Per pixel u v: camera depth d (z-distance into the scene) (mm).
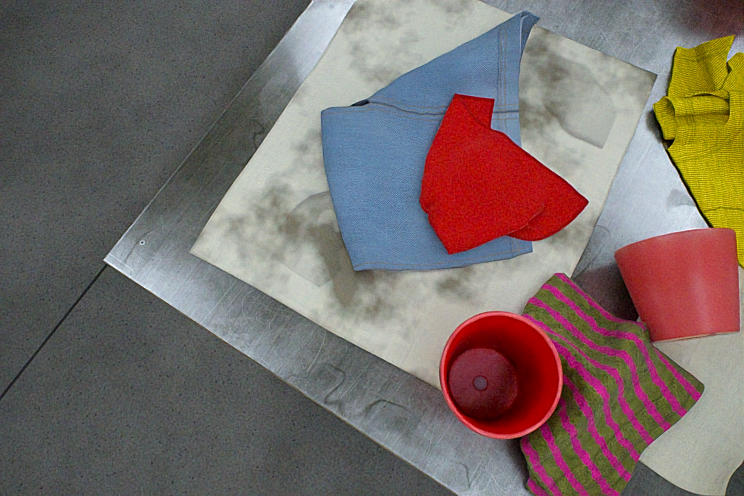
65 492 1400
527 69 718
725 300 529
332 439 1435
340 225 636
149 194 1653
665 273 542
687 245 534
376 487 1398
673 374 568
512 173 665
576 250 641
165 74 1782
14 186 1664
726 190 657
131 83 1772
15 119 1735
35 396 1474
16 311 1546
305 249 645
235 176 676
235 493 1397
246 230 653
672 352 605
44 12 1862
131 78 1778
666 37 733
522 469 570
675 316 538
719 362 601
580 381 542
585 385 537
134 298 1555
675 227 651
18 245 1606
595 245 645
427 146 671
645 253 554
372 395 595
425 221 650
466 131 680
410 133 670
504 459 574
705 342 608
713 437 577
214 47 1812
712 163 670
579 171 673
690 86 703
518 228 633
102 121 1731
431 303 624
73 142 1709
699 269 531
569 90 708
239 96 710
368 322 618
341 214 634
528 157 674
